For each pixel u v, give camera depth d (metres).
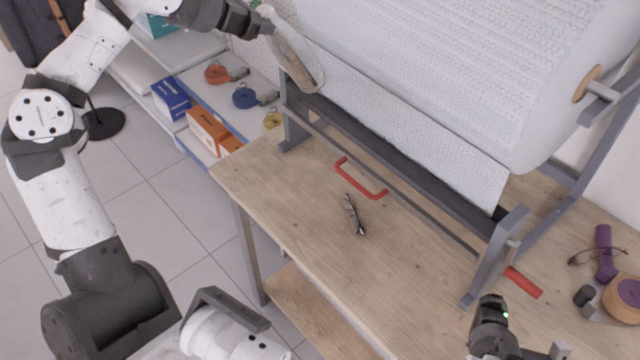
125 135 2.812
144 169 2.641
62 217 0.677
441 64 0.896
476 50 0.841
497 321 0.951
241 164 1.485
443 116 0.970
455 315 1.163
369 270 1.244
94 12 0.741
